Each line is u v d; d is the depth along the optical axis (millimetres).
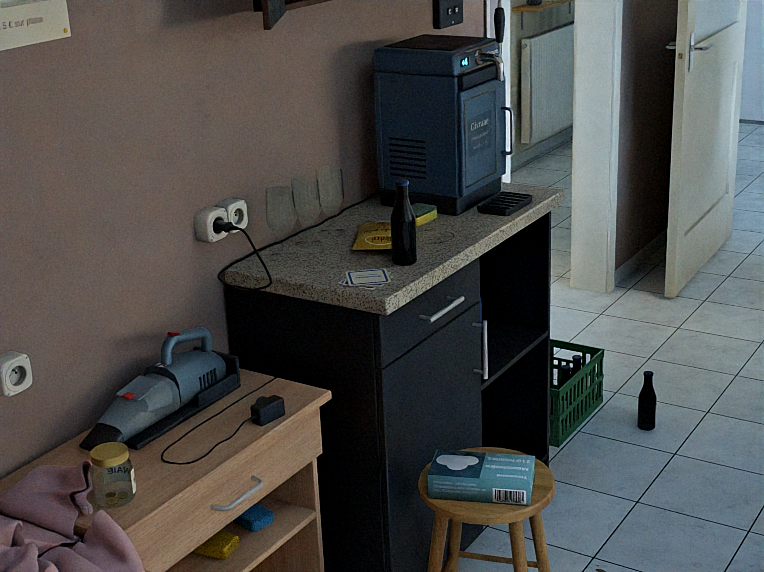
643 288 4938
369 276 2603
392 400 2611
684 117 4549
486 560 2852
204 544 2479
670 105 5223
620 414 3878
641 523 3262
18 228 2196
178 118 2520
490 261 3386
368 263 2702
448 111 2917
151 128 2455
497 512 2514
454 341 2823
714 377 4108
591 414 3887
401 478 2704
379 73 2992
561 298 4873
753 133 7345
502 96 3075
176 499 2149
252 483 2379
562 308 4769
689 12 4403
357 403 2623
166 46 2454
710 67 4767
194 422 2426
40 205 2232
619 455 3623
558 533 3233
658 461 3578
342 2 2966
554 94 6951
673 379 4107
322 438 2718
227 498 2315
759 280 4965
